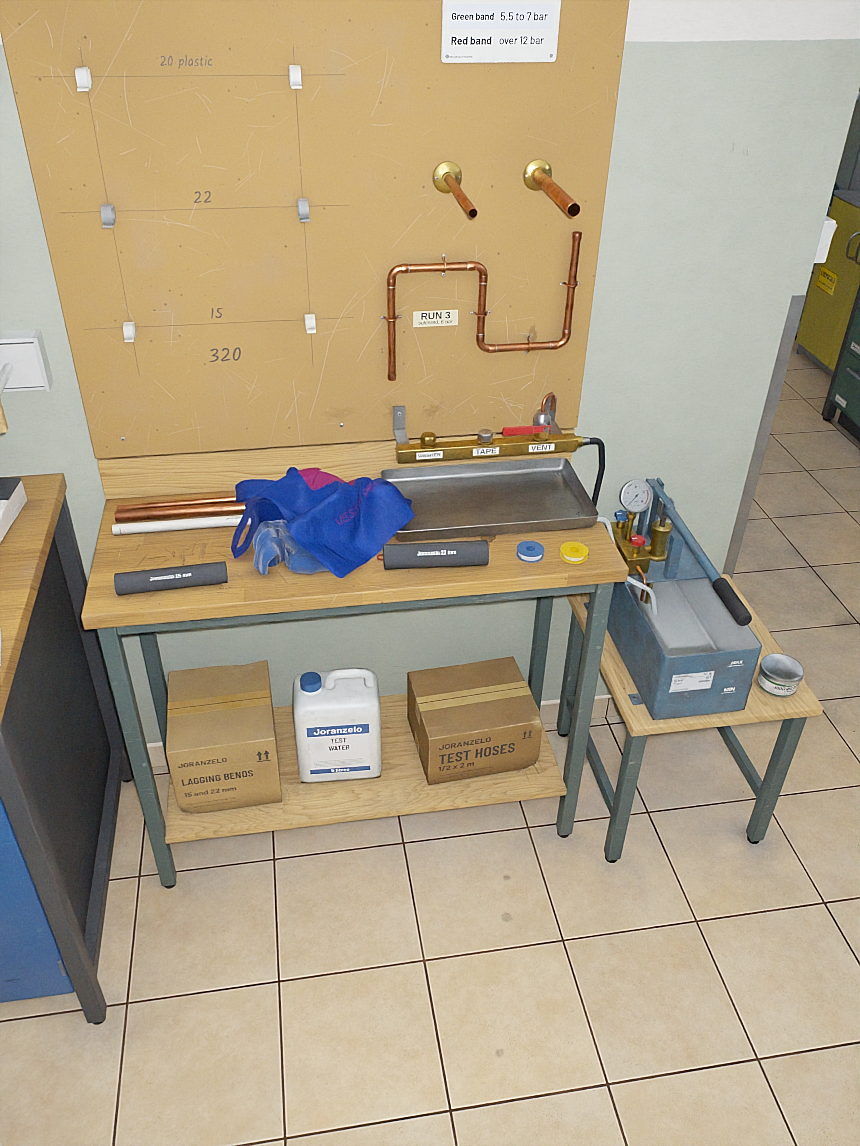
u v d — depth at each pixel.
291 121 1.514
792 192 1.755
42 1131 1.665
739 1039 1.817
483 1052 1.790
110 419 1.763
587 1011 1.858
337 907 2.040
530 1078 1.752
